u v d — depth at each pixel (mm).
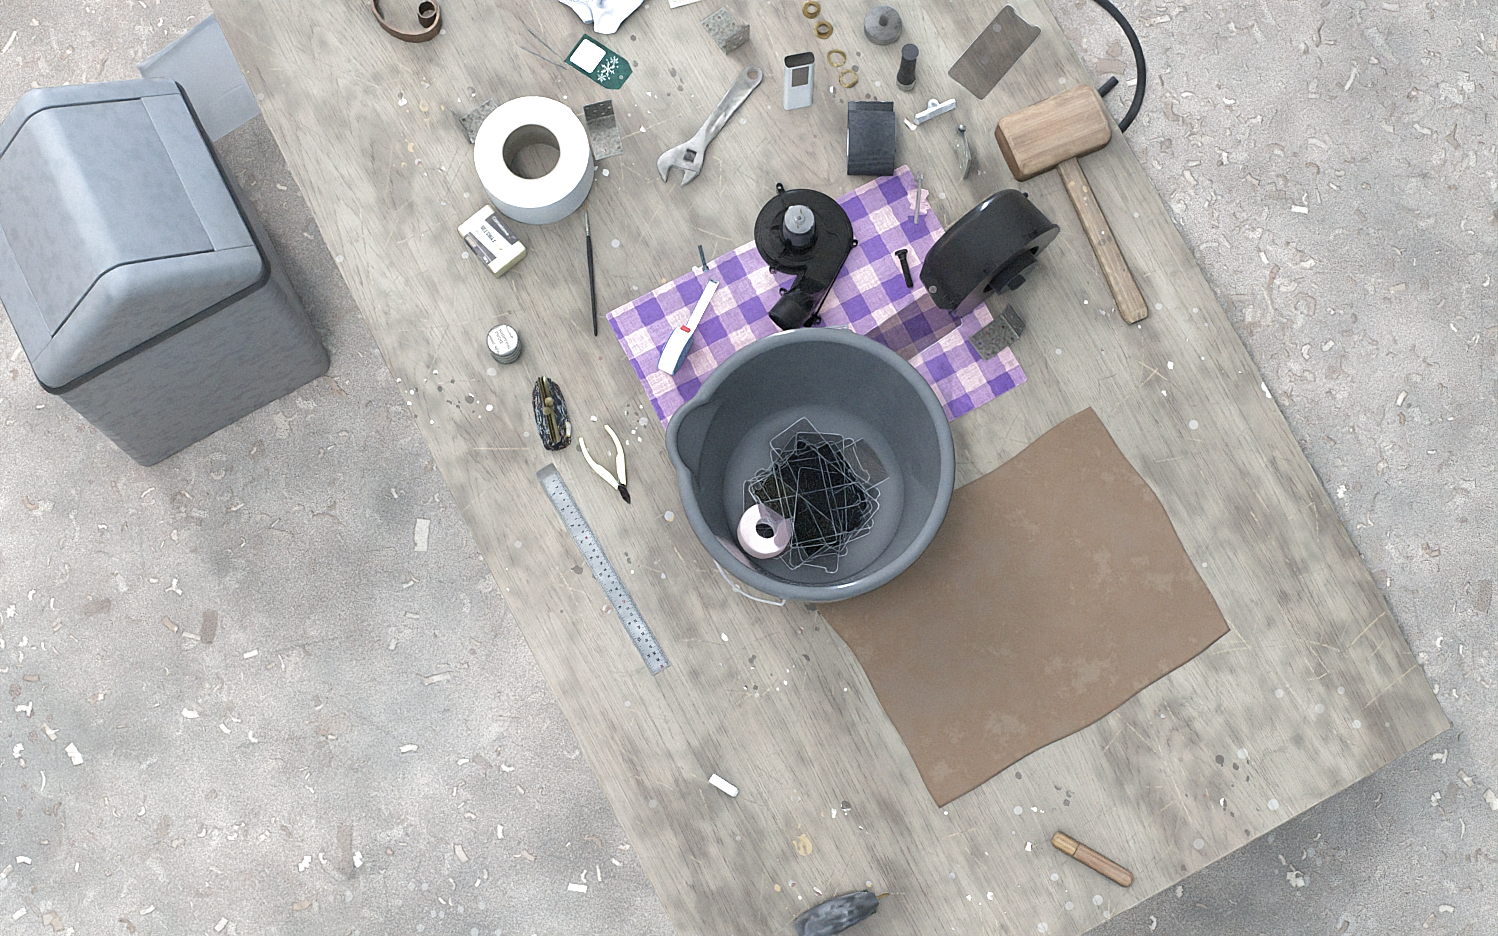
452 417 3565
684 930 3437
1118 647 3504
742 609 3516
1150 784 3470
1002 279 3487
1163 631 3507
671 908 3442
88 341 3645
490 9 3673
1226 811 3463
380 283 3600
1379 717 3485
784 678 3498
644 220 3615
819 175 3626
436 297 3596
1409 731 3482
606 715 3490
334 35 3667
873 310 3590
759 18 3669
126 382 3890
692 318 3582
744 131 3639
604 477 3539
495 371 3577
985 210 3447
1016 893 3445
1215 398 3567
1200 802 3466
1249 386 3570
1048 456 3551
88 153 3616
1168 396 3568
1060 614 3512
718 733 3485
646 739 3484
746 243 3609
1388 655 3501
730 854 3455
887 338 3581
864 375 3405
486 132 3525
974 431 3559
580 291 3597
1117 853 3454
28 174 3629
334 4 3676
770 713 3490
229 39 3667
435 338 3585
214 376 4085
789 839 3459
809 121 3641
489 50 3662
